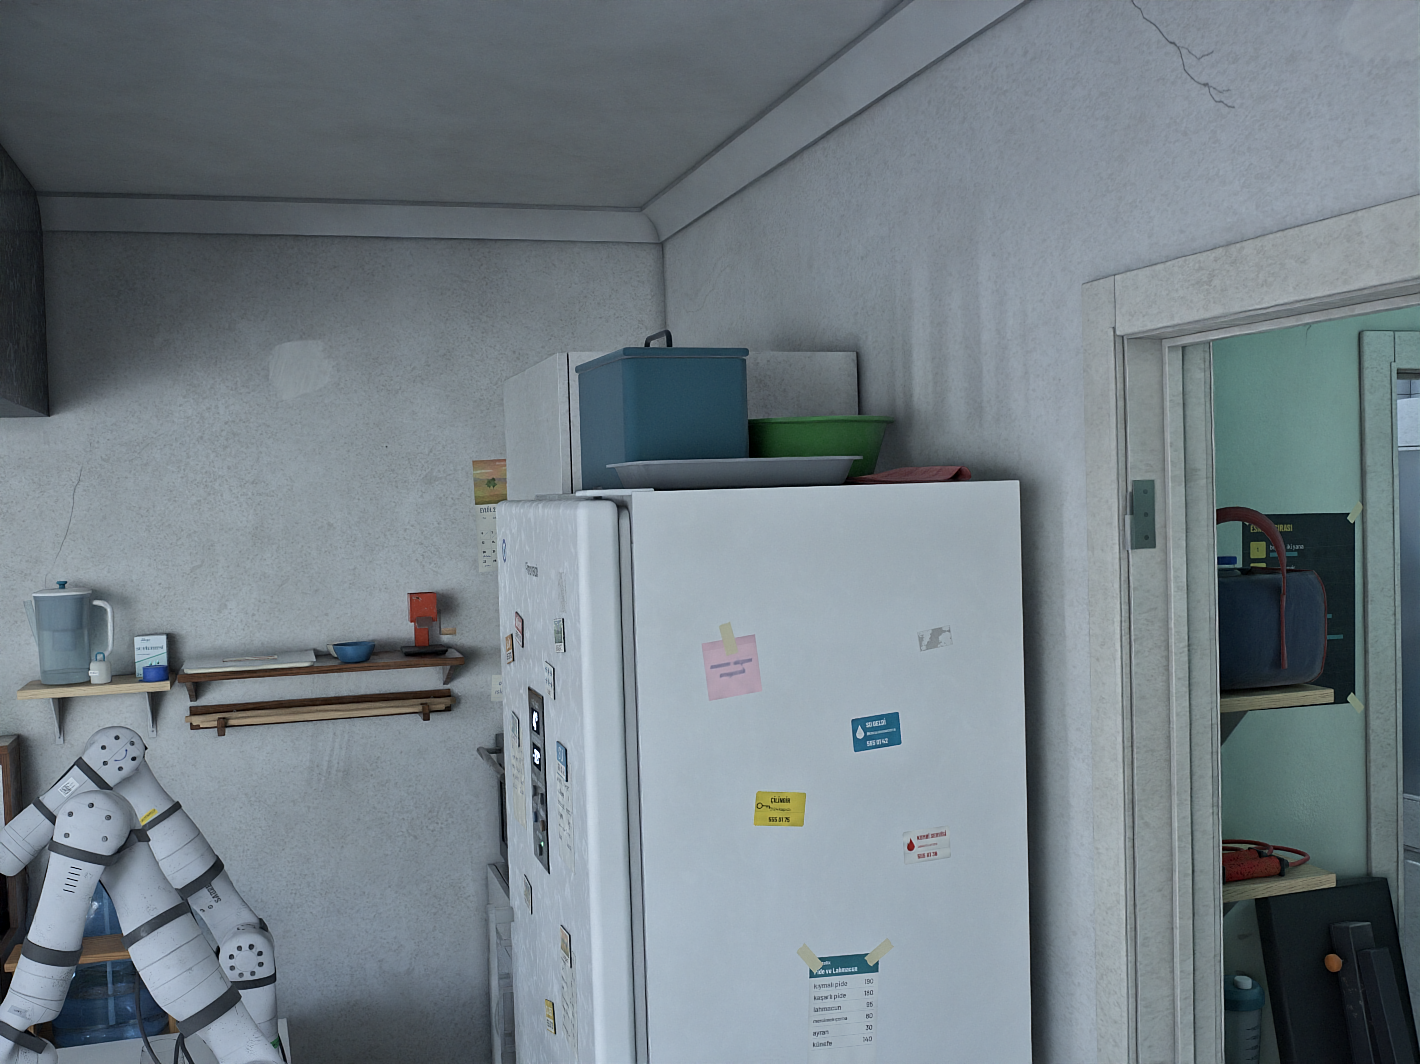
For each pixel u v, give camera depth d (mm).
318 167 3218
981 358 2194
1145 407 1832
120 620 3501
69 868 1788
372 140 2993
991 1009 1932
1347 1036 2418
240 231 3558
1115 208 1833
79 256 3457
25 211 3187
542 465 2630
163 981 1803
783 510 1827
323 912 3661
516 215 3733
